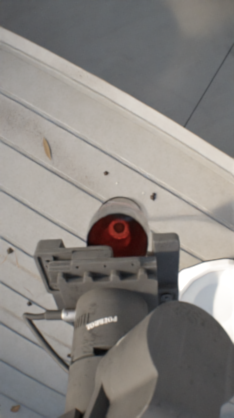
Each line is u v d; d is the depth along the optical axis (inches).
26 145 19.47
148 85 48.50
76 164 19.57
